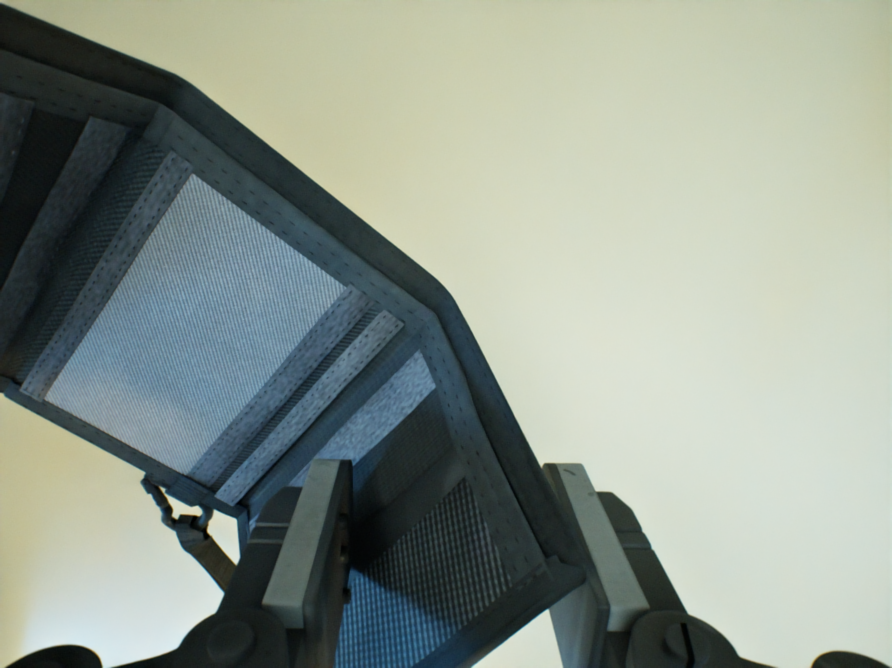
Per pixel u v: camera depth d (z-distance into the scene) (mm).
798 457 233
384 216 296
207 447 129
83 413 124
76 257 108
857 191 244
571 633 84
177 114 100
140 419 125
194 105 99
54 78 78
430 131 297
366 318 116
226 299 112
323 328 115
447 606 90
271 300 112
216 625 66
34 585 313
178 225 105
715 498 239
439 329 113
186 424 126
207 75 339
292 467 133
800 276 244
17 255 98
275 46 330
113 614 298
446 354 109
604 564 79
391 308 114
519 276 274
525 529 83
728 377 245
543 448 259
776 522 232
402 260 114
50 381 119
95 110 87
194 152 99
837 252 242
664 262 259
